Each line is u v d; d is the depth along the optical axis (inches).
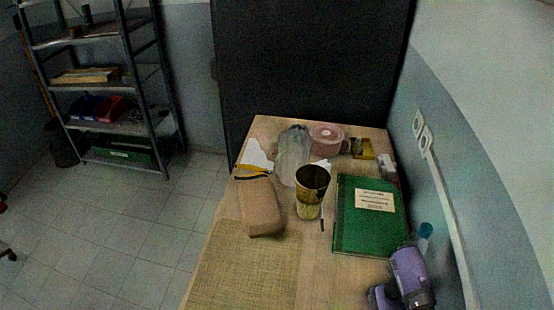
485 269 15.51
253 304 24.63
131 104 87.03
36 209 73.76
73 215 73.32
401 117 41.03
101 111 79.24
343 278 26.69
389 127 47.60
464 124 21.67
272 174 38.51
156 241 68.64
